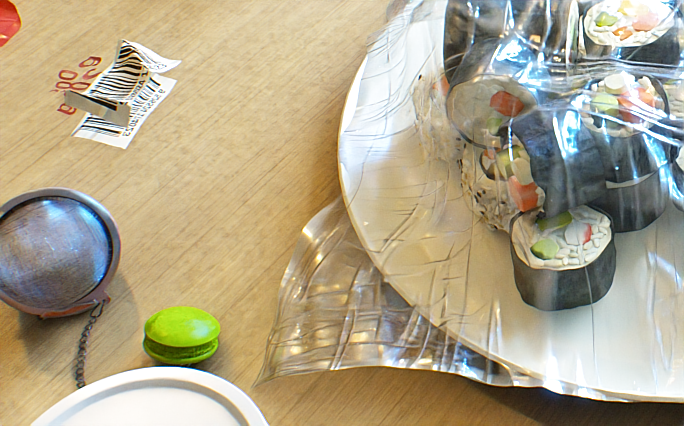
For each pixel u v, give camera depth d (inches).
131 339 20.52
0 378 19.99
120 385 14.04
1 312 20.86
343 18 26.07
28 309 20.51
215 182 22.89
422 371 20.18
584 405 19.79
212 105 24.25
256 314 20.90
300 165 23.21
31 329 20.63
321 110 24.21
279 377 20.06
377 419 19.57
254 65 25.04
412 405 19.75
